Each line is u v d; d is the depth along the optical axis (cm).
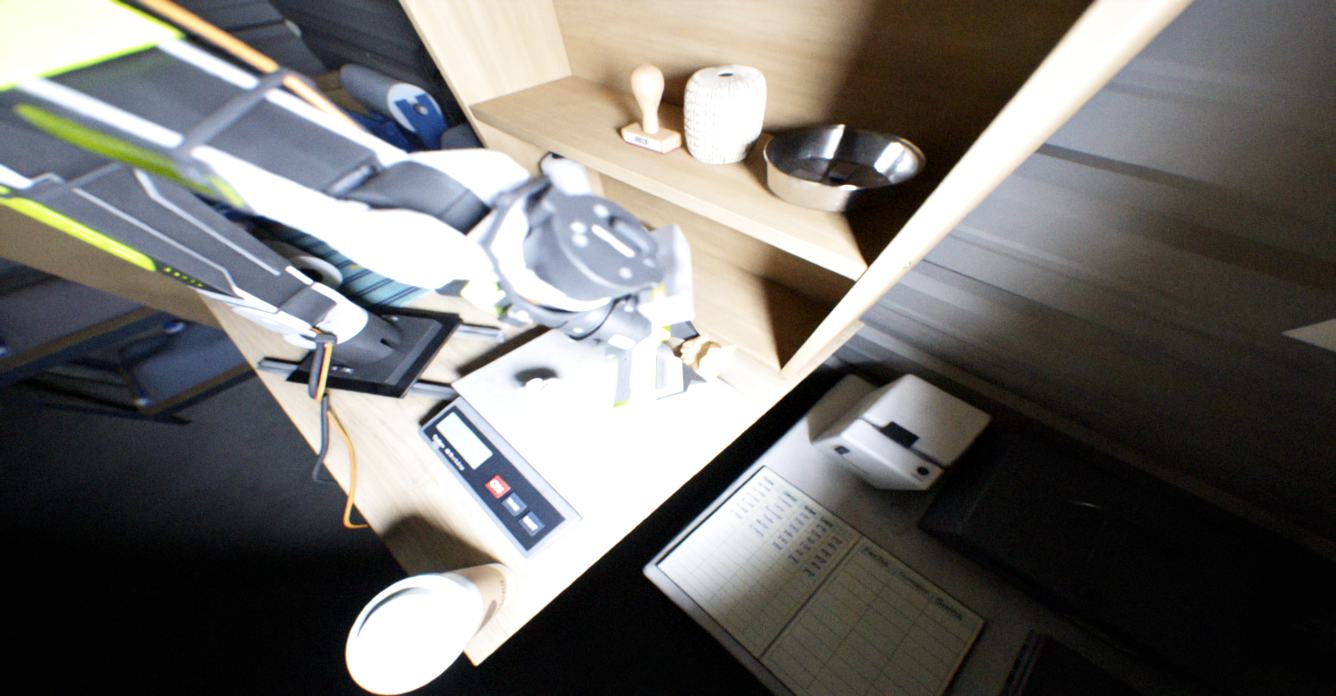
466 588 26.7
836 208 26.7
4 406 145.0
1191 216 26.7
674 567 47.9
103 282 84.1
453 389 45.7
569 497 34.5
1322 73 18.8
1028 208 31.2
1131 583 40.0
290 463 129.4
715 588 46.5
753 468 56.5
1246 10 18.7
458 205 16.6
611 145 36.0
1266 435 33.9
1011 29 21.7
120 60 12.5
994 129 15.0
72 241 76.7
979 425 46.5
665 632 99.8
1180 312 30.3
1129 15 11.0
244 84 14.1
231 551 113.3
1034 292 36.5
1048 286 35.3
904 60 25.9
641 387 24.1
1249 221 25.2
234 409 142.4
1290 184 22.1
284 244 55.9
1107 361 38.0
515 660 96.9
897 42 25.3
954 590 46.8
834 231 27.5
